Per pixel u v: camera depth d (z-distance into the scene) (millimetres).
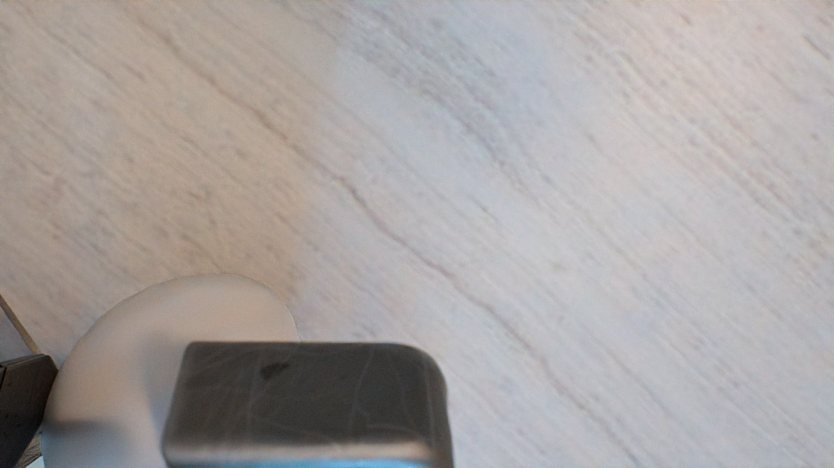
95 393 134
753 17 181
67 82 187
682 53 183
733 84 183
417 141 187
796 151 185
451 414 195
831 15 181
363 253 190
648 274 189
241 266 192
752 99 184
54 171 190
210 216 190
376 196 189
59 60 186
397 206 189
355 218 189
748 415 193
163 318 141
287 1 183
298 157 188
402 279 191
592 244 189
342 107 186
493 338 192
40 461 199
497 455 196
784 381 192
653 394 193
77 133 188
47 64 186
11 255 193
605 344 192
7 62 187
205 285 151
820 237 187
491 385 194
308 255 191
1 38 186
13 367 134
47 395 148
